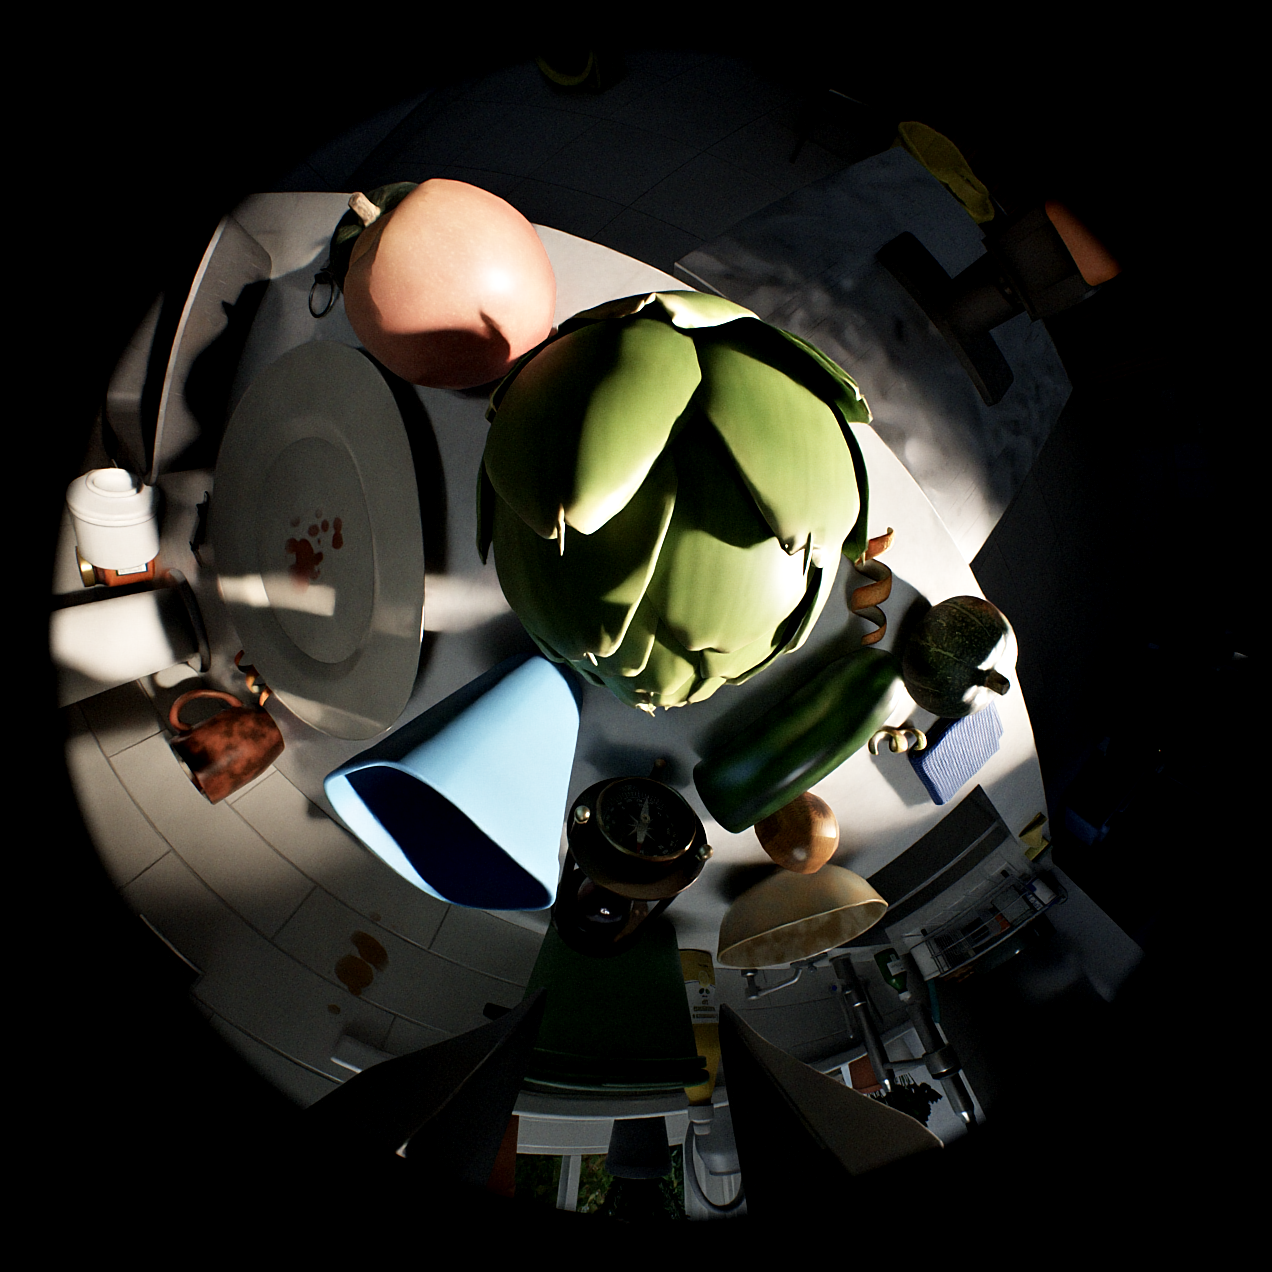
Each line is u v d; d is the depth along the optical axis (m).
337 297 0.071
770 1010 0.266
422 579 0.109
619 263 0.082
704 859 0.103
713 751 0.160
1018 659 1.129
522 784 0.067
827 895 0.138
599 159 0.419
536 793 0.070
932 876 0.334
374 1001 0.102
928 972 0.362
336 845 0.197
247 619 0.119
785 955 0.175
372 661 0.127
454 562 0.128
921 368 0.151
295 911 0.116
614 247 0.617
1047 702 1.254
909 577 0.128
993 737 0.154
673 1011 0.143
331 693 0.136
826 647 0.140
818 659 0.142
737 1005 0.265
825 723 0.110
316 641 0.136
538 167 0.419
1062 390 0.123
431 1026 0.112
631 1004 0.140
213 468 0.094
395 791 0.072
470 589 0.132
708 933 0.257
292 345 0.076
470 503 0.120
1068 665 1.153
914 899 0.417
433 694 0.152
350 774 0.057
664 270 0.658
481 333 0.058
